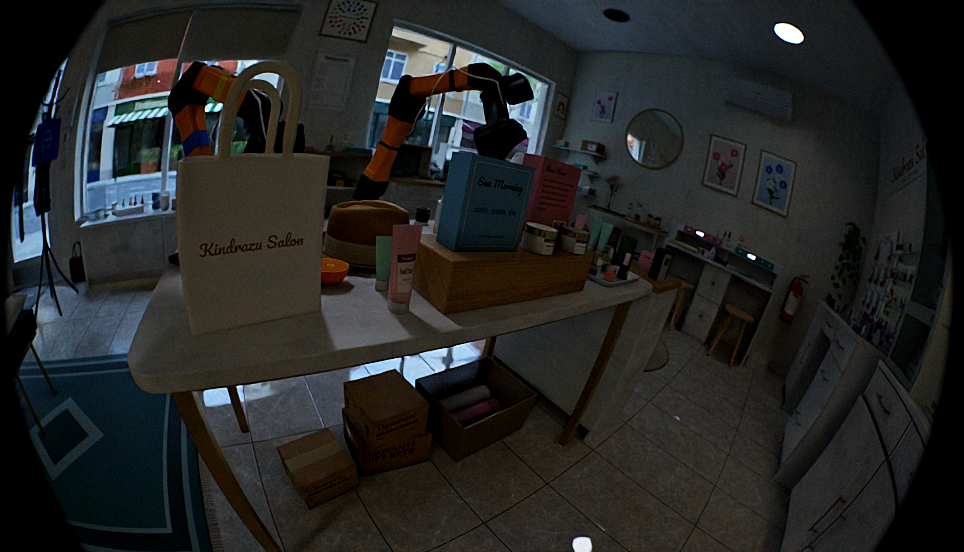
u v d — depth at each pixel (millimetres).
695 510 913
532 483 1056
